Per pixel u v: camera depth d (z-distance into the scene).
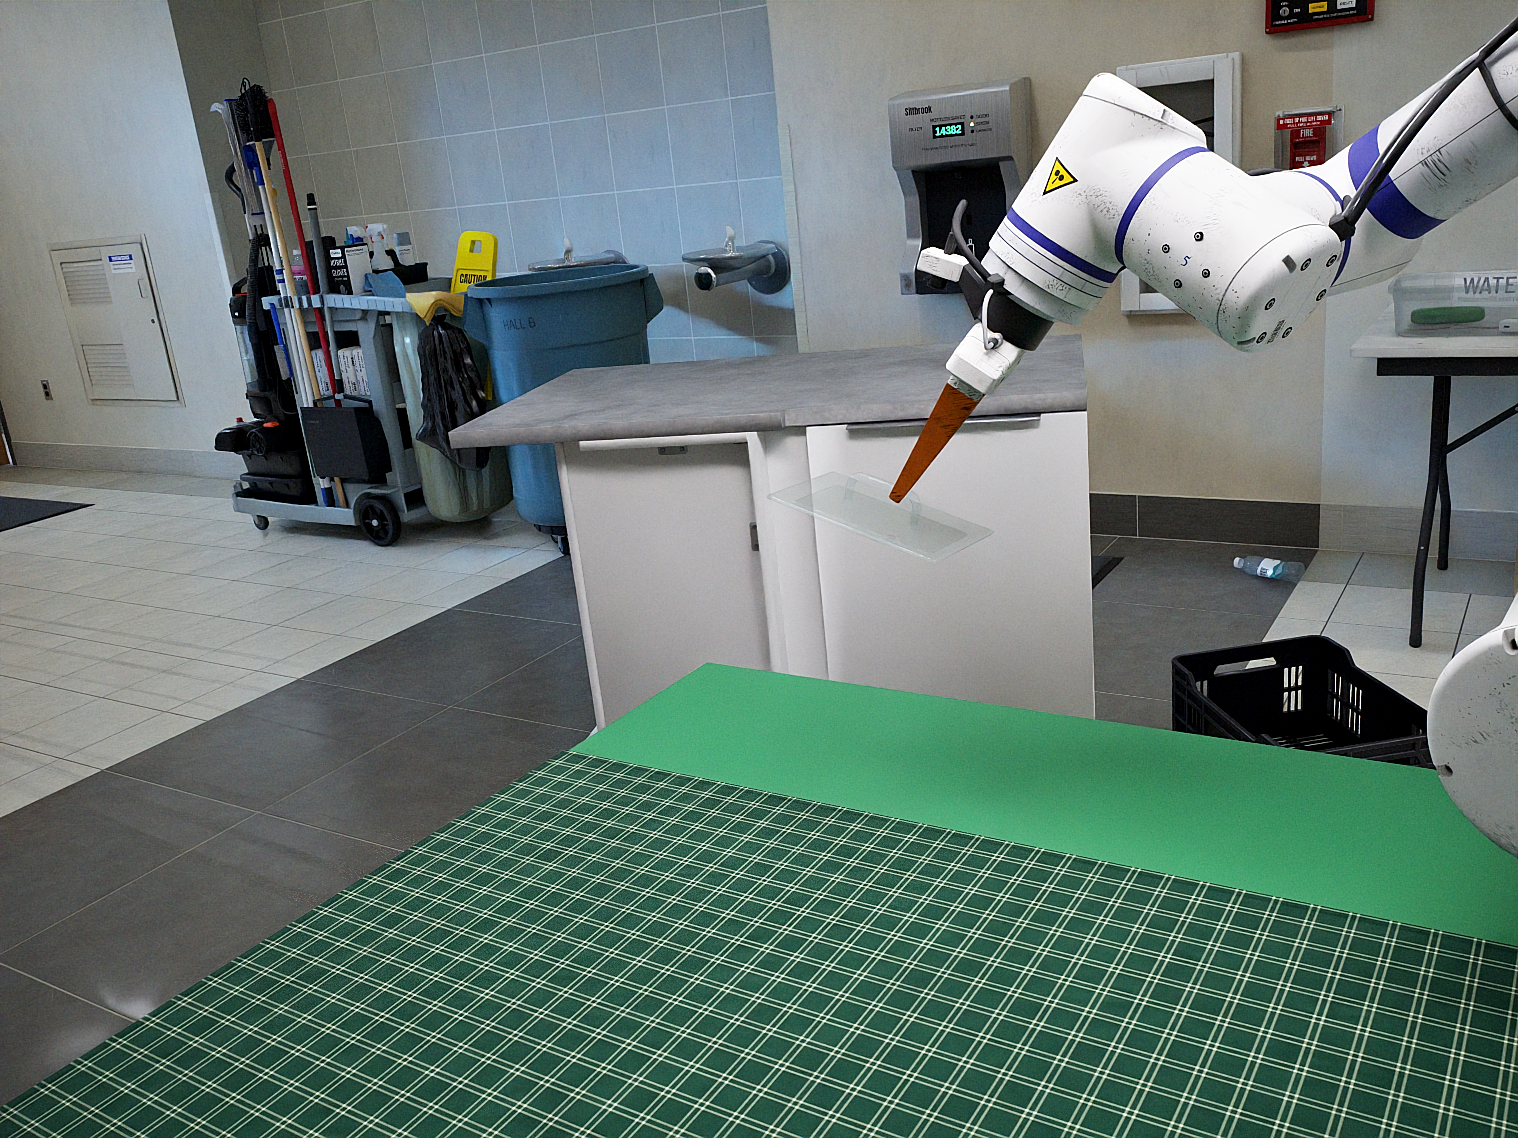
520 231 5.762
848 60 4.238
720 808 1.228
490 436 2.142
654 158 5.282
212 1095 0.903
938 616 2.108
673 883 1.108
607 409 2.209
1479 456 3.634
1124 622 3.525
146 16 5.918
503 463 5.082
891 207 4.318
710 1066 0.880
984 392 1.013
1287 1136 0.769
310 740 3.316
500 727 3.273
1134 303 3.937
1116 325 4.050
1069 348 2.327
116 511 6.187
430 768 3.083
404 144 5.959
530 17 5.384
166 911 2.571
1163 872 1.051
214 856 2.771
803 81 4.343
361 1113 0.870
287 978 1.031
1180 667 2.664
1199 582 3.763
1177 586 3.750
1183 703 2.693
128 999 2.293
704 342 5.433
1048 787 1.205
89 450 7.242
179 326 6.494
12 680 3.996
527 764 3.050
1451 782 0.817
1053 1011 0.898
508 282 4.721
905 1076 0.851
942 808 1.187
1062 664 2.090
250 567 4.975
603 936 1.042
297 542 5.270
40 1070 2.125
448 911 1.102
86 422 7.187
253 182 4.842
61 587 4.975
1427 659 3.101
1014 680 2.116
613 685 2.302
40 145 6.628
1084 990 0.917
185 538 5.528
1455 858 1.028
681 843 1.172
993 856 1.098
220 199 6.115
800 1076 0.861
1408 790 1.135
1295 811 1.120
